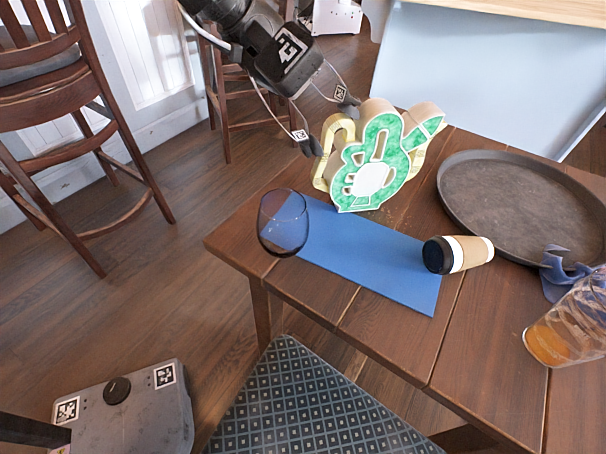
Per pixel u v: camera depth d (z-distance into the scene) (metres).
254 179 1.770
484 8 1.066
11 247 1.370
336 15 3.292
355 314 0.462
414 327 0.454
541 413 0.388
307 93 2.513
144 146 1.848
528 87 1.560
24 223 1.462
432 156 0.747
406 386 1.086
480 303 0.487
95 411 0.849
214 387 1.048
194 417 0.987
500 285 0.512
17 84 0.855
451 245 0.475
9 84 0.849
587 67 1.437
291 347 0.679
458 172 0.703
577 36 1.366
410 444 0.571
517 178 0.701
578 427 0.380
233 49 0.285
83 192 1.621
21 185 0.939
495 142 0.806
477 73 1.575
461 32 1.468
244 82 2.577
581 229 0.603
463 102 1.695
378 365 1.127
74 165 1.558
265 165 1.861
